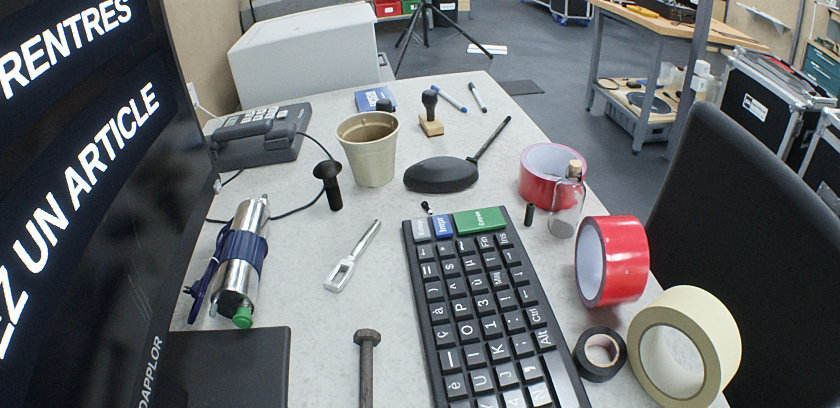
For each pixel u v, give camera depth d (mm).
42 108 134
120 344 194
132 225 236
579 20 4373
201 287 378
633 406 281
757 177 279
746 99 1294
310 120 742
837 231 180
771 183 260
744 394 288
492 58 3078
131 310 217
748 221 298
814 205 209
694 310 230
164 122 294
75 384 137
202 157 376
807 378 197
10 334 95
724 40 1409
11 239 108
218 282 356
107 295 192
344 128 544
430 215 501
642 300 369
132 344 208
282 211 529
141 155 255
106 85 202
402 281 422
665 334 331
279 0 1139
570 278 405
